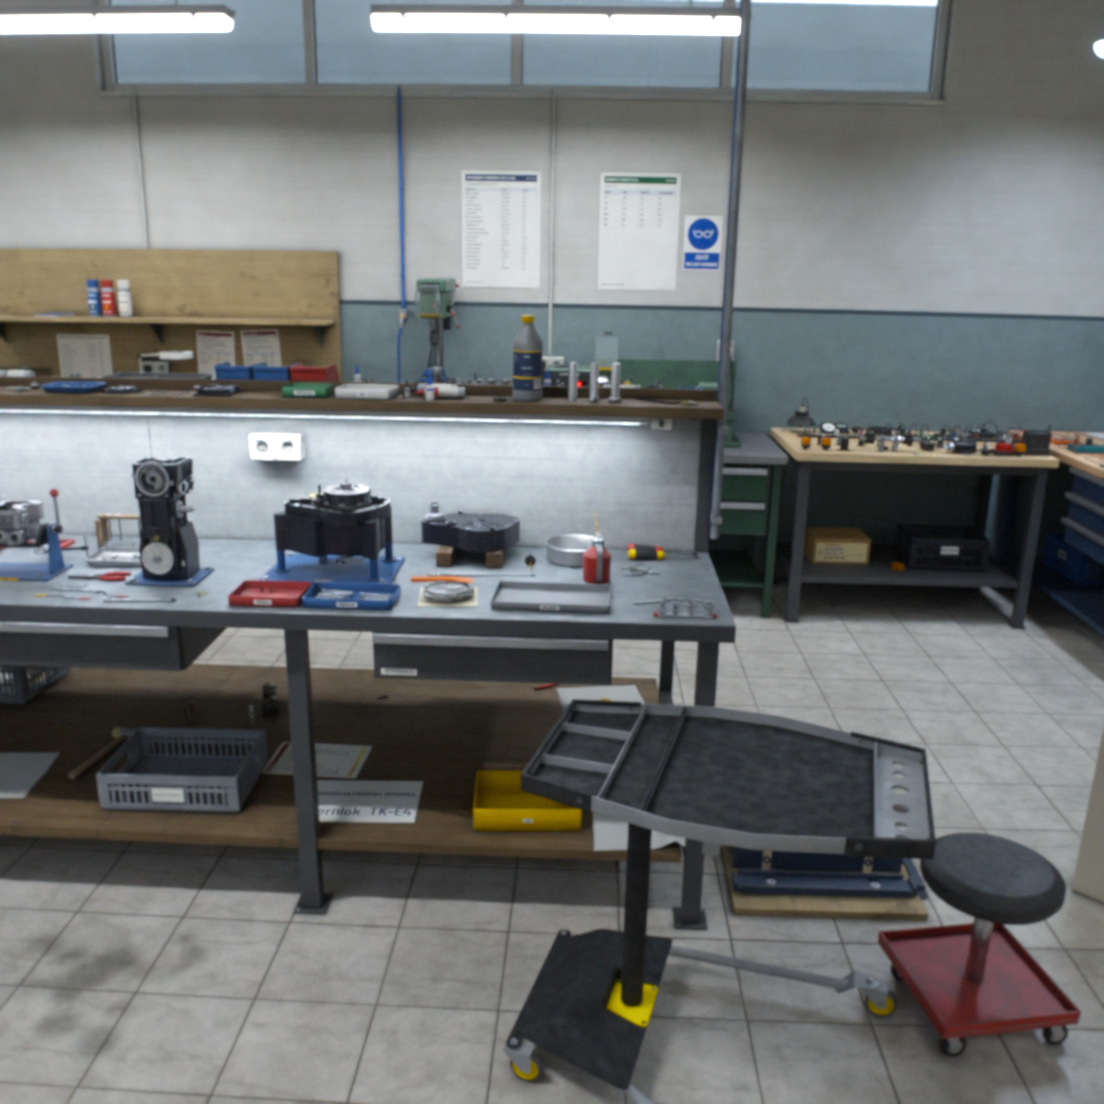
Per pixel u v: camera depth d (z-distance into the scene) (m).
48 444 3.017
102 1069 2.193
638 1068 2.233
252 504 3.046
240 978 2.489
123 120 5.191
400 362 5.498
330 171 5.227
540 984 2.348
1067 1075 2.219
